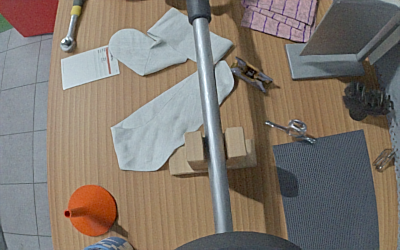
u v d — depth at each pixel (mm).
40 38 1600
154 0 607
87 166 531
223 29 589
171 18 578
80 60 576
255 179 524
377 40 465
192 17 421
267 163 529
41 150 1450
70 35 576
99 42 587
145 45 580
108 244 431
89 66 573
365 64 572
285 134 541
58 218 510
